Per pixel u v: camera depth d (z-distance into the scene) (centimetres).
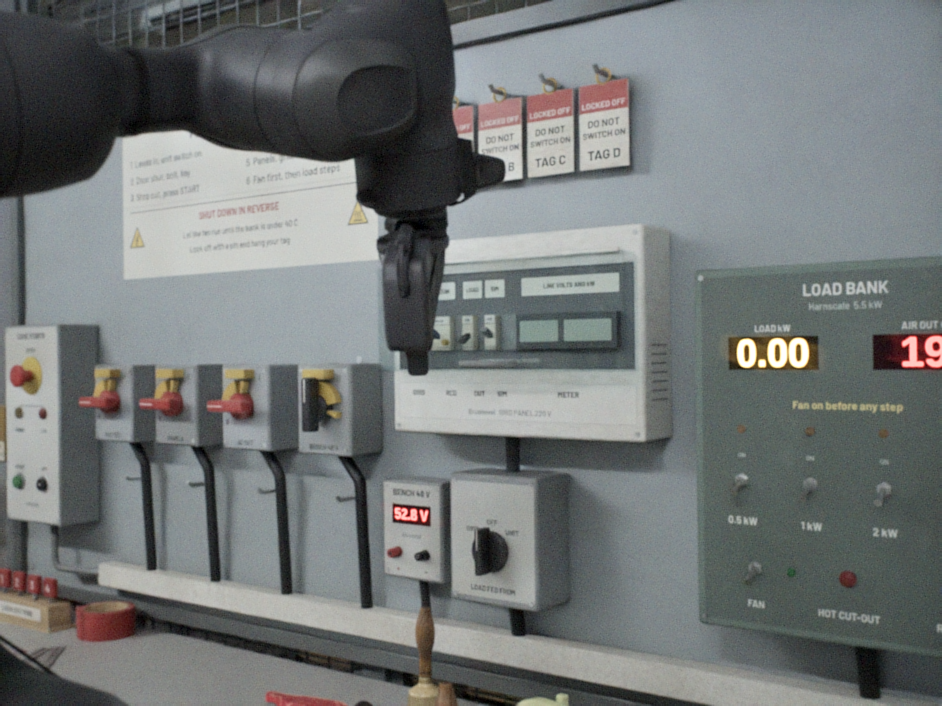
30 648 184.7
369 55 79.0
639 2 136.5
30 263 220.3
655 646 137.3
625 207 139.5
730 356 121.6
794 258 126.4
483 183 92.8
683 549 134.9
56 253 214.9
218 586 181.4
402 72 81.1
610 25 140.7
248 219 181.7
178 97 82.2
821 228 124.5
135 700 156.2
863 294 112.9
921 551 109.6
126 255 201.4
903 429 110.6
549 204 146.4
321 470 171.9
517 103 146.6
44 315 217.4
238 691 159.8
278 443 170.3
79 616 189.6
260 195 179.9
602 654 137.9
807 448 116.5
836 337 114.6
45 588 198.4
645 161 137.8
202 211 188.6
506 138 147.7
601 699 141.5
